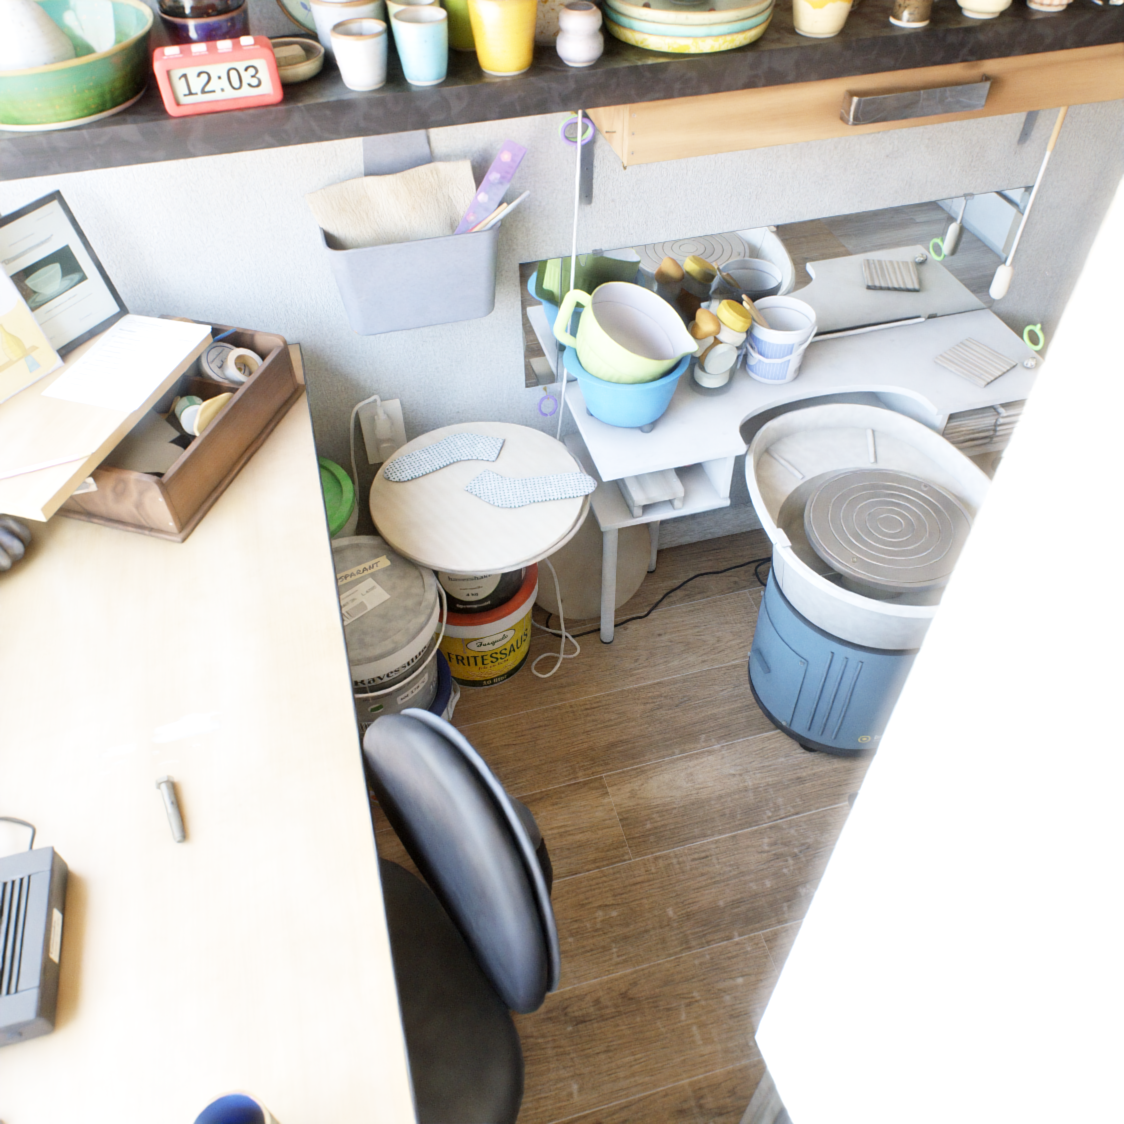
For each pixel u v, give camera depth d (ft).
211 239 5.036
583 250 5.676
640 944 5.562
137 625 4.134
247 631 4.104
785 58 4.296
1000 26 4.464
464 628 6.186
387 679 5.144
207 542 4.476
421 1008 3.847
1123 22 4.620
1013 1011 1.305
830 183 5.805
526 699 6.756
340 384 5.883
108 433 4.196
